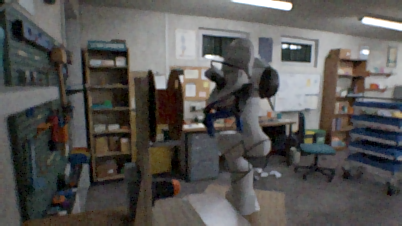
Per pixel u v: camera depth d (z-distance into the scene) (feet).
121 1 9.601
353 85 15.790
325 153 10.433
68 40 8.762
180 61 11.735
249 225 2.428
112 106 10.073
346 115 16.520
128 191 2.034
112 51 10.507
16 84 2.515
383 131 10.430
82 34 10.011
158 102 2.008
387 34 15.122
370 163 9.847
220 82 1.999
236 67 2.053
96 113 10.640
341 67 15.668
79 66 9.080
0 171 2.185
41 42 3.216
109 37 10.414
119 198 8.985
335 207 8.412
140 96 1.881
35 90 0.954
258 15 11.502
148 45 11.070
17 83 2.545
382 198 9.014
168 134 2.607
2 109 0.640
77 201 6.451
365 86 16.585
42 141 3.386
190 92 12.108
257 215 3.701
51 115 4.011
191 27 11.685
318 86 15.198
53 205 3.545
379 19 11.001
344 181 10.653
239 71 2.024
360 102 10.058
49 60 4.056
